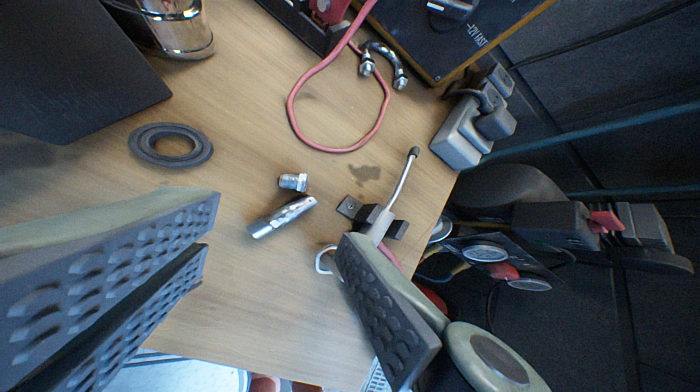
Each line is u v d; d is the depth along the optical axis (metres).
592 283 0.383
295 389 0.470
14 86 0.059
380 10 0.177
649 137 0.317
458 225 0.338
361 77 0.185
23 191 0.077
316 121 0.149
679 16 0.210
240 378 0.473
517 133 0.416
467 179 0.391
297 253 0.121
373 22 0.190
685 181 0.352
